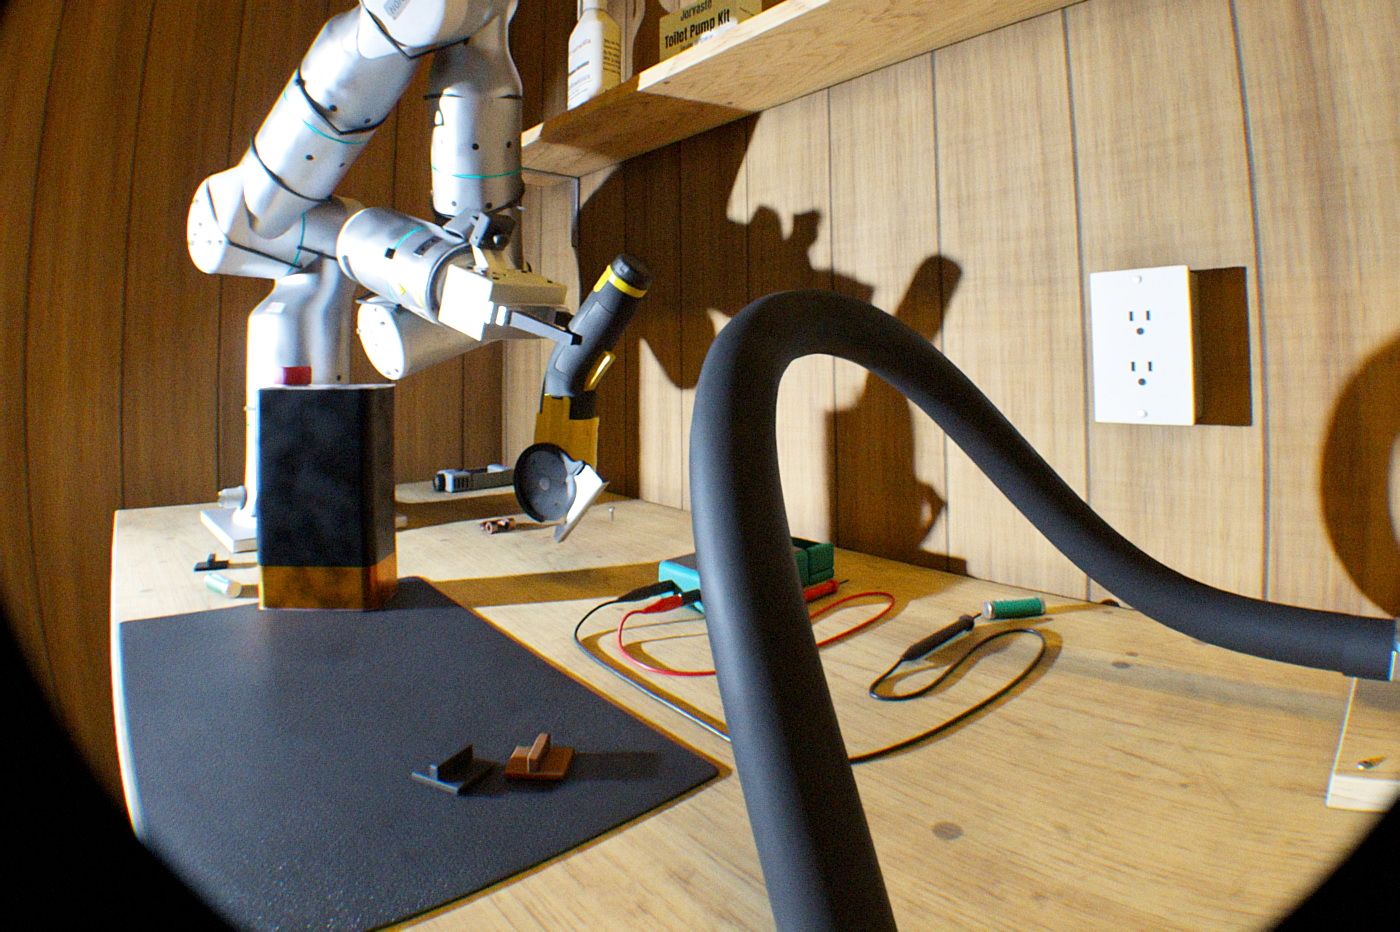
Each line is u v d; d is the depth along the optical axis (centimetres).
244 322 109.2
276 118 72.0
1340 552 45.5
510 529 86.4
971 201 68.4
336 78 68.9
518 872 26.7
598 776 34.2
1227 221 52.2
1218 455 52.1
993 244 66.6
